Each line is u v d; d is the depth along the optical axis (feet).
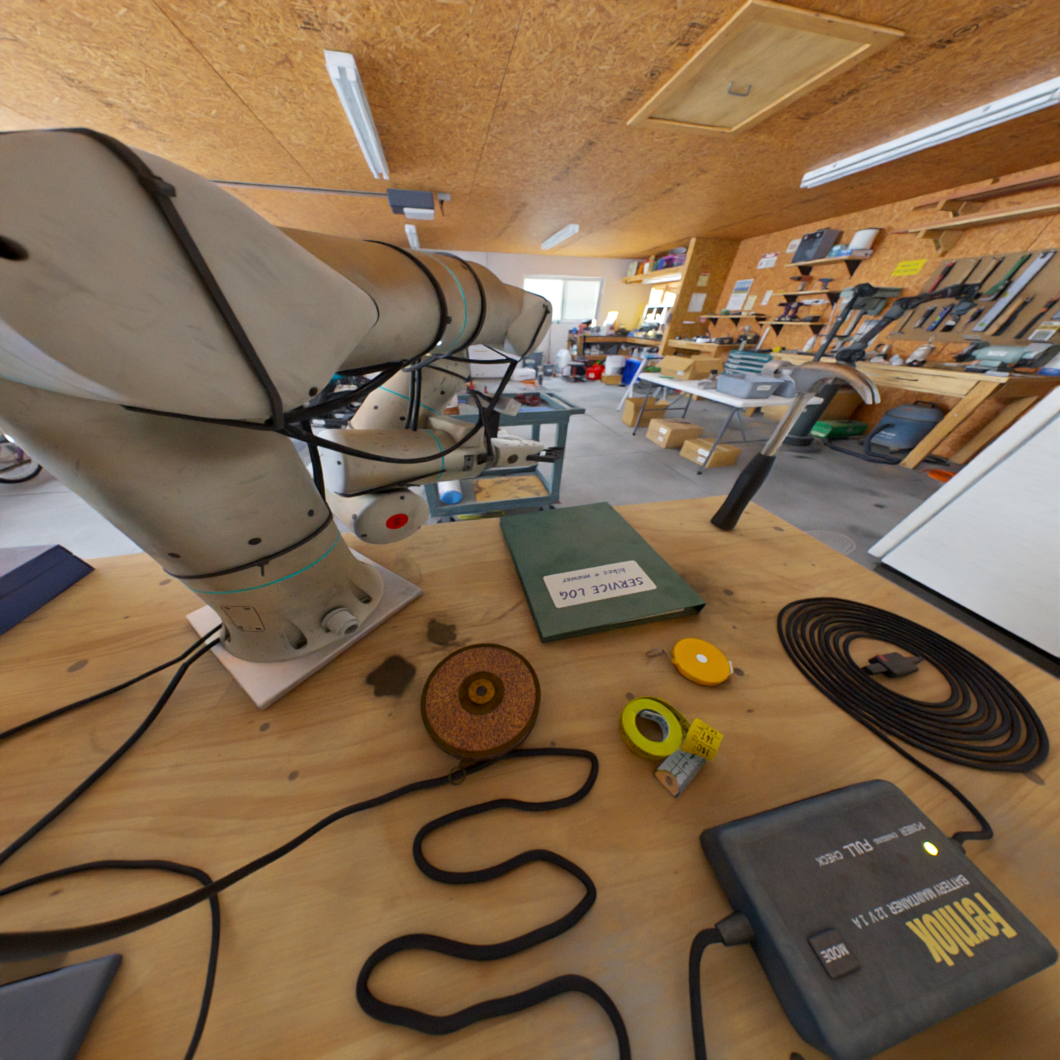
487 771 0.814
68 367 0.358
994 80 4.696
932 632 1.184
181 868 0.659
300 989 0.548
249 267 0.450
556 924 0.602
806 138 6.251
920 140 6.007
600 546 1.514
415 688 0.993
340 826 0.723
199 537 0.730
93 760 0.824
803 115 5.553
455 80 4.839
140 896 0.633
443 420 1.456
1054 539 3.426
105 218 0.333
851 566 1.511
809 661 1.076
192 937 0.592
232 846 0.694
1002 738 0.892
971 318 8.322
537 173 7.924
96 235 0.331
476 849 0.694
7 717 0.909
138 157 0.340
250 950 0.581
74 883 0.647
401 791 0.767
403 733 0.885
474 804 0.758
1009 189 7.184
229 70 4.698
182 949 0.581
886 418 9.391
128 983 0.551
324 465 1.186
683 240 14.458
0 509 6.295
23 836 0.689
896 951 0.516
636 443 10.052
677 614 1.245
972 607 4.059
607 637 1.159
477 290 1.004
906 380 8.380
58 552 1.313
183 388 0.427
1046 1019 0.532
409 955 0.578
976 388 7.298
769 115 5.482
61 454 0.588
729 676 1.038
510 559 1.526
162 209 0.359
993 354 7.316
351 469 1.109
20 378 0.471
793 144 6.469
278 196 9.703
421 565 1.483
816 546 1.642
